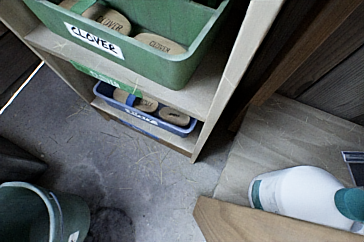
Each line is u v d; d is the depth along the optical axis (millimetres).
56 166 794
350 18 359
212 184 762
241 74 178
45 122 881
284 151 530
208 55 374
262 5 116
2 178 611
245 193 483
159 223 703
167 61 251
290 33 437
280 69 428
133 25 406
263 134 552
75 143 837
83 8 330
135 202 734
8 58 895
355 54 410
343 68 450
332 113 593
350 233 91
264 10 118
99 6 374
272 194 354
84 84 628
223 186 490
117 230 693
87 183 764
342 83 486
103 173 781
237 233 219
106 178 773
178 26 344
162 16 343
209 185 760
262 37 135
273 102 599
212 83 345
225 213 300
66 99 935
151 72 310
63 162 801
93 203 732
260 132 555
